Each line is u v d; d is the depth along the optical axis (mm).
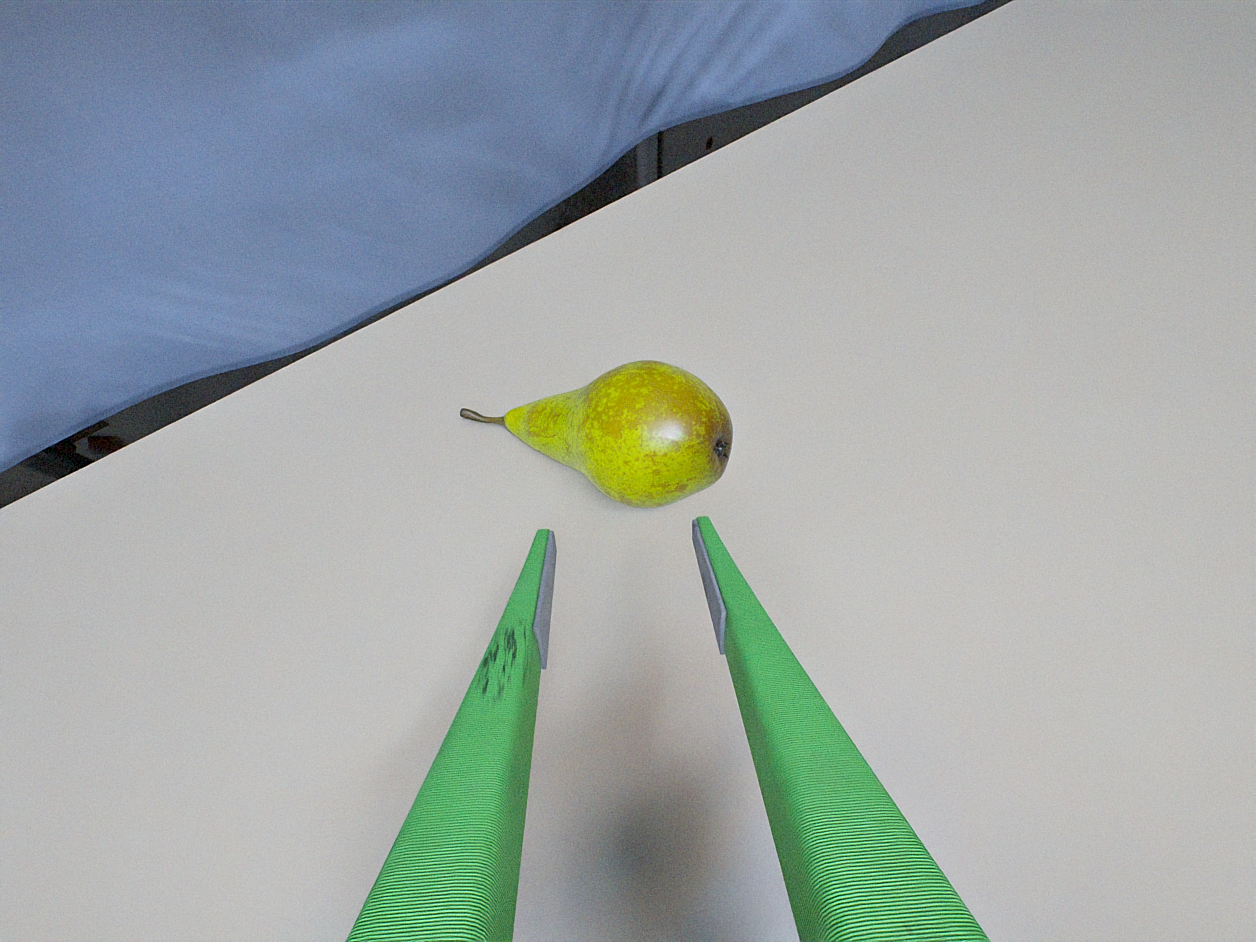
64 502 229
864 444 225
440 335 261
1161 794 166
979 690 181
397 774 178
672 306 263
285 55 175
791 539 208
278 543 216
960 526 207
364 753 181
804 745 80
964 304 256
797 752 79
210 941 160
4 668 199
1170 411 226
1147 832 162
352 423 241
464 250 270
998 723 177
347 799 175
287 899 164
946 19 523
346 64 185
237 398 250
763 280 268
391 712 186
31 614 207
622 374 179
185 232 199
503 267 280
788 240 280
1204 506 207
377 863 167
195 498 227
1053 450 220
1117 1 368
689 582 202
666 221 290
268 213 208
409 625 199
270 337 248
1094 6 366
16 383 217
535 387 245
